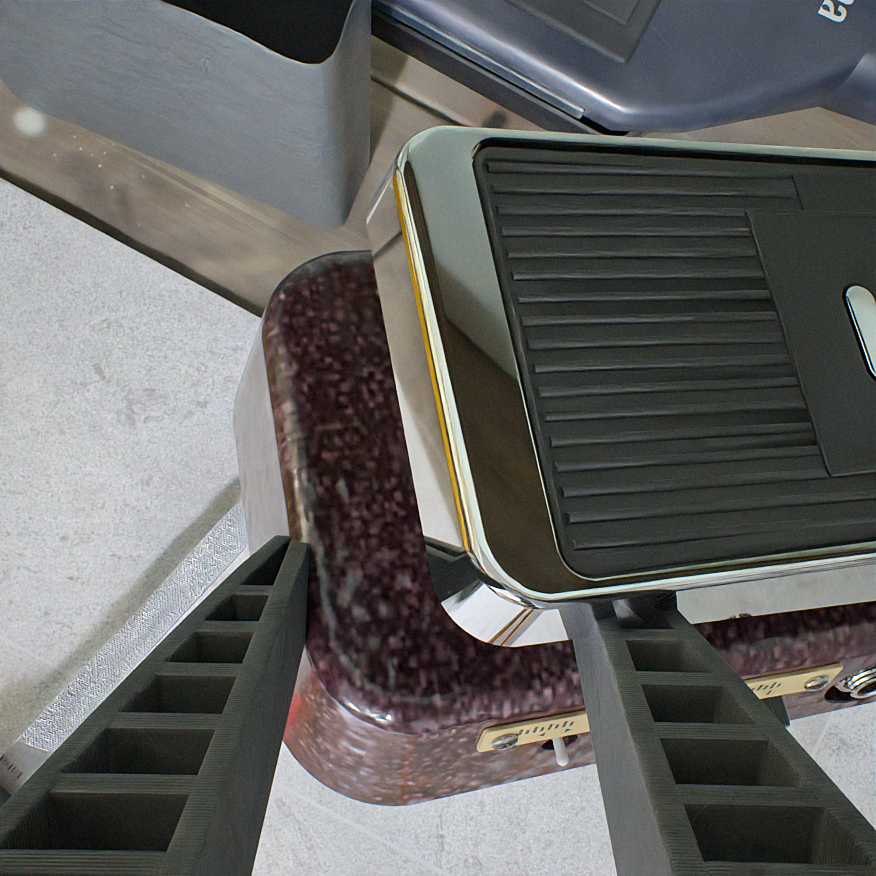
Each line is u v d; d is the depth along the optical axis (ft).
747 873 0.259
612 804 0.346
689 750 0.318
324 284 0.506
